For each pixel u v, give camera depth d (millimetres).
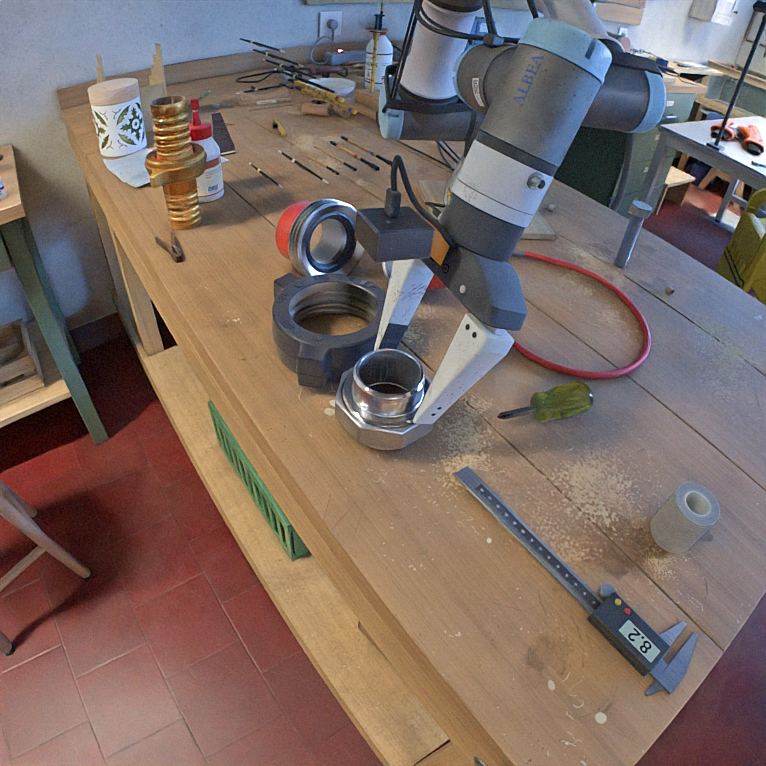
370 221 339
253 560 1010
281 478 472
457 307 621
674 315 651
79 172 1363
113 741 917
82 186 1396
